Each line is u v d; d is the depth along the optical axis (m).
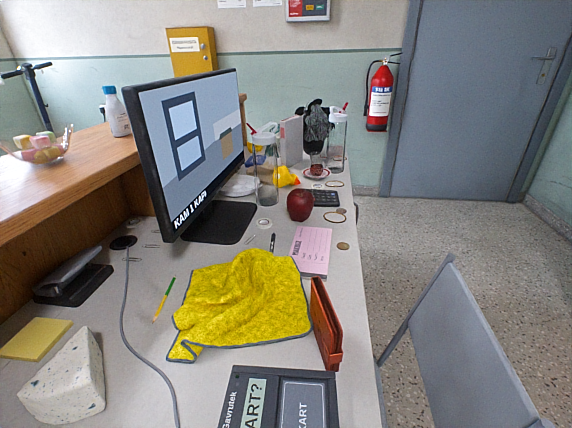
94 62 2.415
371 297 1.560
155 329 0.519
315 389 0.393
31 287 0.589
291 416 0.365
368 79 2.171
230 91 0.820
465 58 2.005
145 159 0.496
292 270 0.611
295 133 1.175
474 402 0.415
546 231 2.063
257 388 0.392
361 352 0.470
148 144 0.485
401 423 1.036
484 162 2.325
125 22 2.230
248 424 0.355
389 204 2.471
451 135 2.263
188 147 0.612
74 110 2.657
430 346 0.553
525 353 1.258
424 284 1.635
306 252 0.691
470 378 0.434
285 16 2.055
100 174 0.528
